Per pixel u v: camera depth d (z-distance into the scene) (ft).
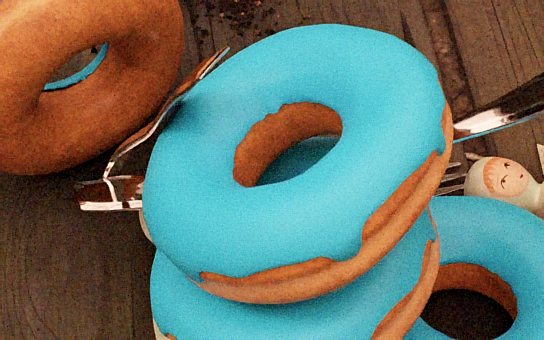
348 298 1.108
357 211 1.010
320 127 1.187
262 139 1.190
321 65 1.142
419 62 1.097
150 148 1.543
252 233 1.031
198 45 1.651
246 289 1.073
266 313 1.127
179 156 1.143
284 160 1.271
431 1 1.715
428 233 1.166
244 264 1.039
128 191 1.340
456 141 1.153
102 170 1.462
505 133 1.544
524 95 1.138
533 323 1.232
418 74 1.082
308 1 1.700
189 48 1.647
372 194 1.014
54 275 1.429
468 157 1.544
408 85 1.072
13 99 1.304
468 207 1.346
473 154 1.547
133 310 1.399
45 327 1.386
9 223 1.475
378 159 1.023
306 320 1.107
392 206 1.023
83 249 1.451
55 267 1.435
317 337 1.096
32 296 1.411
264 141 1.193
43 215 1.481
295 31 1.181
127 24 1.339
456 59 1.646
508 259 1.302
